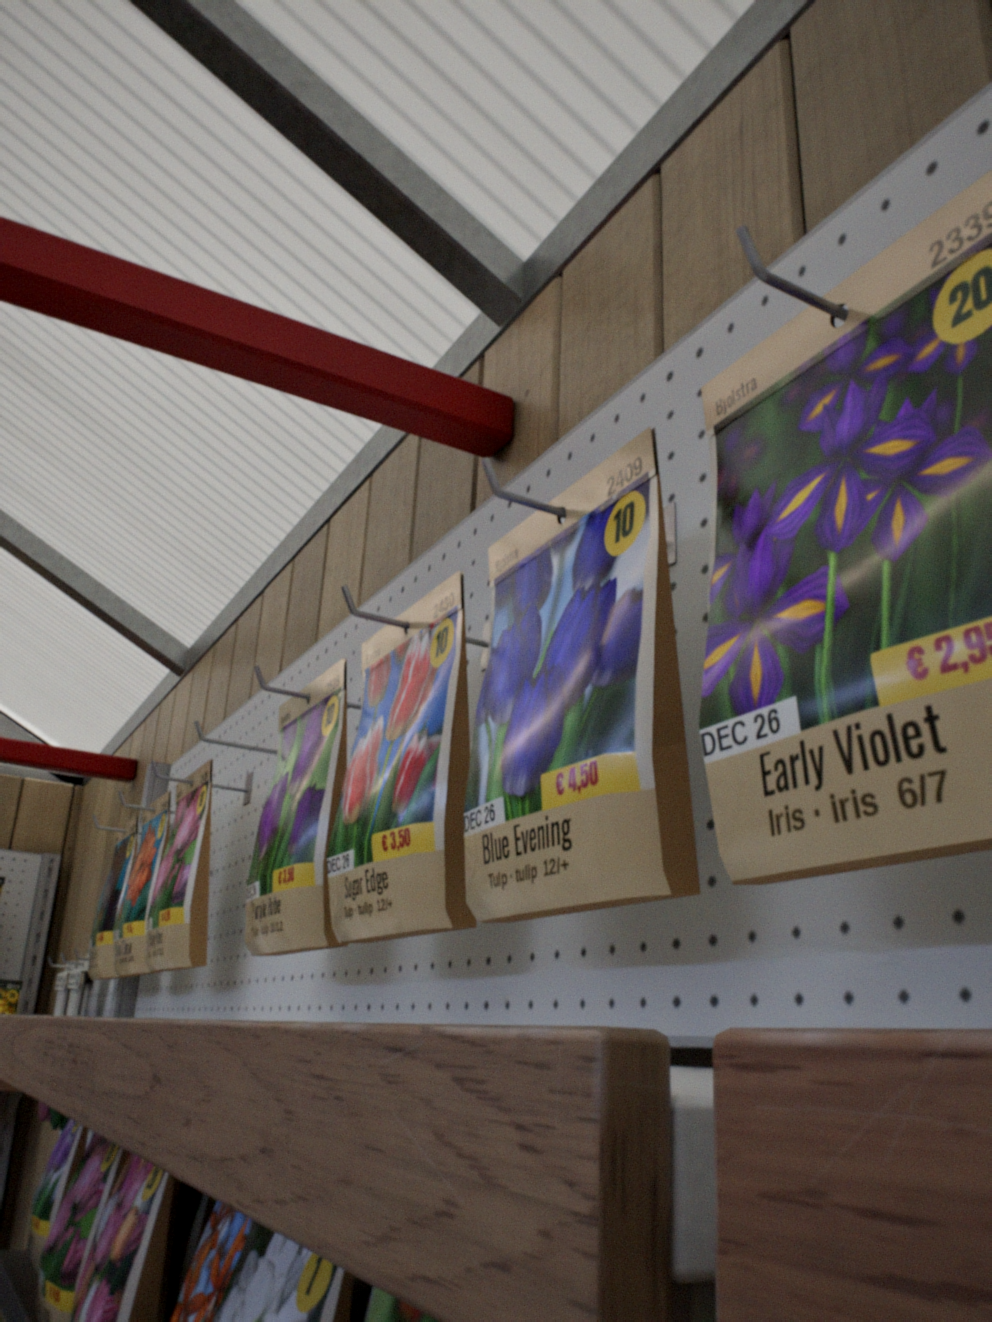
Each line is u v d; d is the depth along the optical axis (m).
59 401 1.366
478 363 0.906
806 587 0.346
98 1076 0.405
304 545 1.277
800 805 0.329
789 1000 0.418
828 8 0.568
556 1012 0.559
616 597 0.463
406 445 1.026
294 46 0.810
